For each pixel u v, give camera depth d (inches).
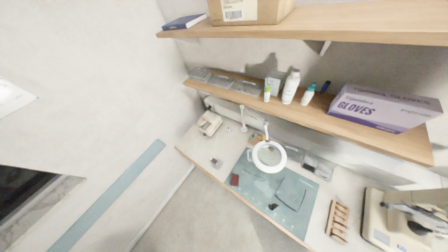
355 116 16.00
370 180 25.27
